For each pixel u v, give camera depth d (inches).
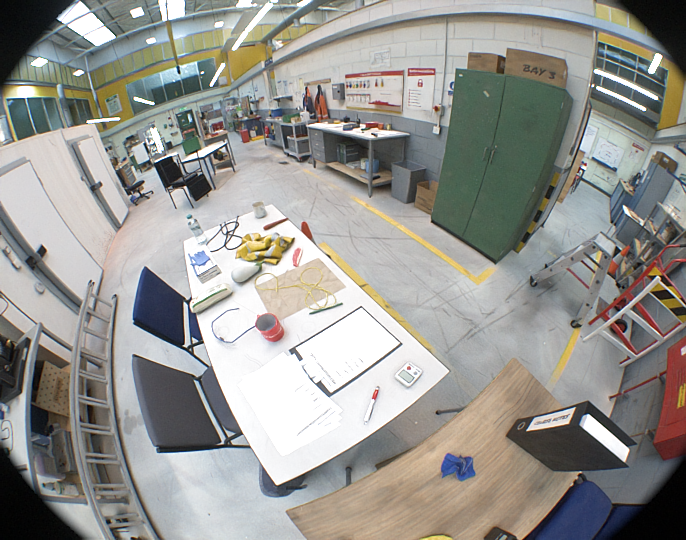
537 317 59.43
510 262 78.84
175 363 52.51
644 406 16.43
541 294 66.04
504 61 37.46
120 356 51.07
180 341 38.45
